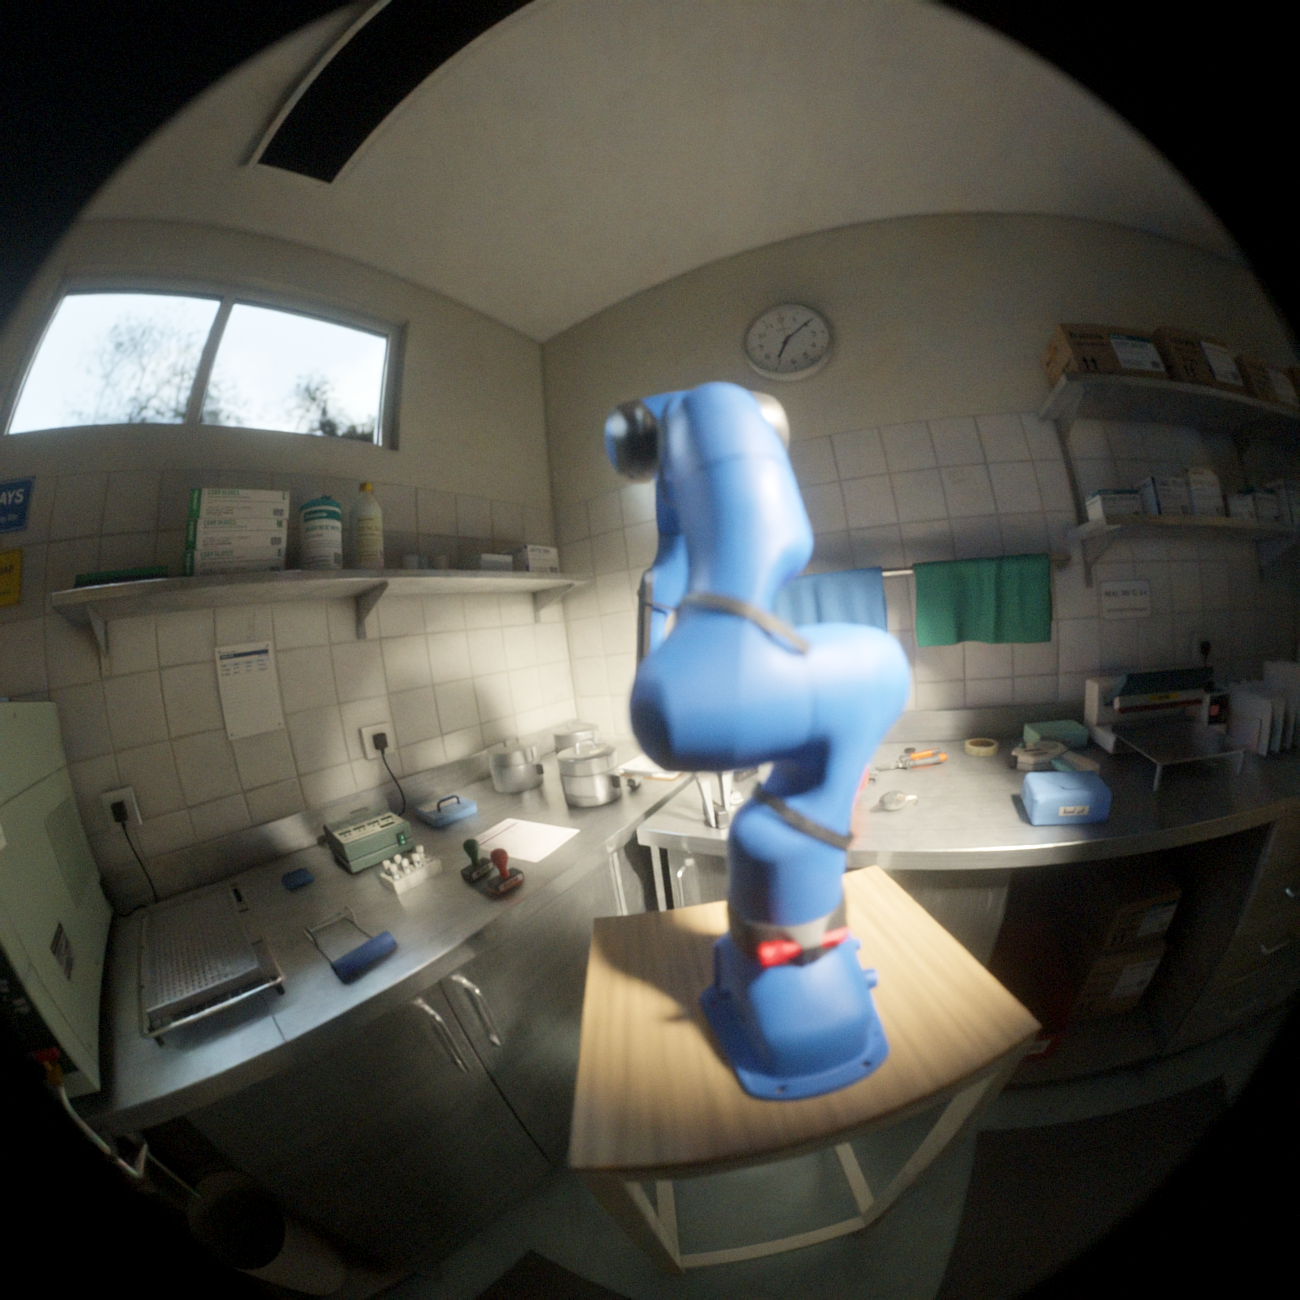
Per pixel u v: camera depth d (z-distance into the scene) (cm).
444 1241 25.2
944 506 98.3
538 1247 33.8
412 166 50.0
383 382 104.7
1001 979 82.1
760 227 95.2
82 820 31.0
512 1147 48.9
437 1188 32.3
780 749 31.0
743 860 33.8
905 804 75.3
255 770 72.1
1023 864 48.6
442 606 123.1
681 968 44.5
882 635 34.7
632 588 154.1
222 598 60.5
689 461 34.3
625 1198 19.6
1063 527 79.8
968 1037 23.4
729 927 36.4
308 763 84.4
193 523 50.0
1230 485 36.6
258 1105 19.0
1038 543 85.1
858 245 88.8
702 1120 23.2
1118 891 55.3
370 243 73.7
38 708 20.3
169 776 52.9
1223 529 35.6
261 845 68.8
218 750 64.5
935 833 61.8
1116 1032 38.5
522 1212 44.2
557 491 165.8
